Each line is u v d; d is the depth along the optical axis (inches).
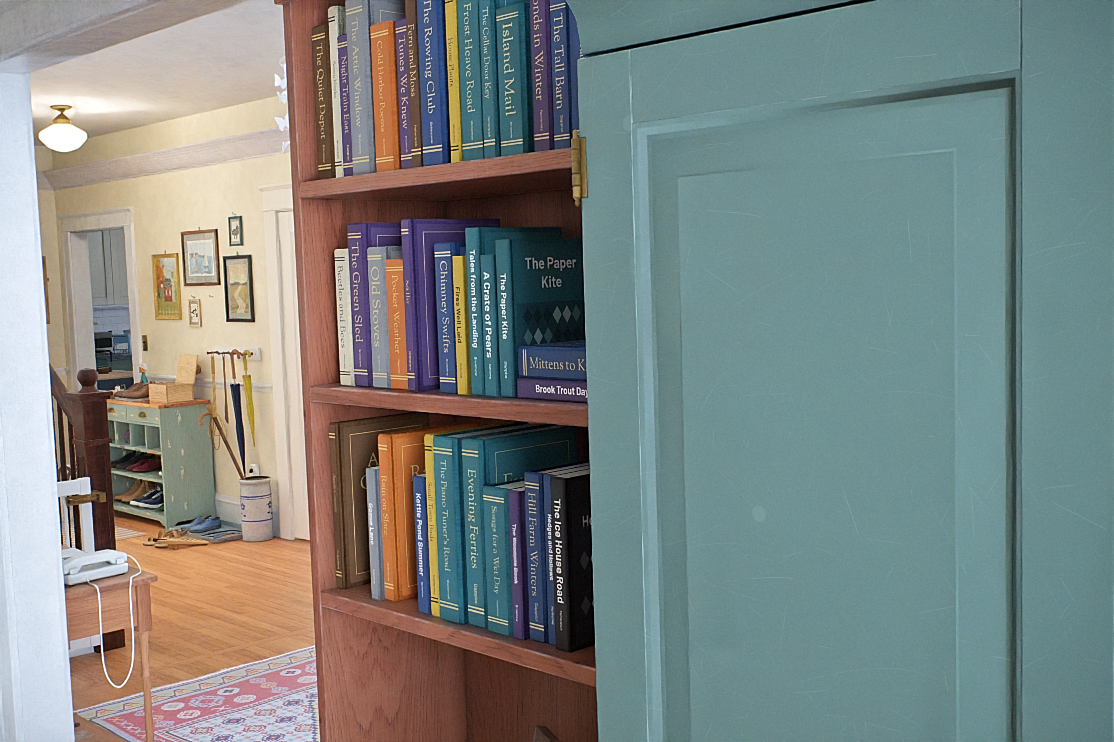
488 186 63.26
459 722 77.32
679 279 39.30
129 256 359.07
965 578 33.25
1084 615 30.93
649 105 39.50
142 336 358.66
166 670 209.84
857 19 34.01
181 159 329.13
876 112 34.18
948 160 32.52
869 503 35.07
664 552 41.02
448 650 76.48
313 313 68.79
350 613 67.80
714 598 39.36
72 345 391.52
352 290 66.88
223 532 321.63
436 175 59.54
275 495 315.16
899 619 34.70
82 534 215.86
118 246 507.74
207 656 216.90
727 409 38.36
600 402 42.11
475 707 76.98
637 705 42.07
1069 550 31.06
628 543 41.74
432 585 63.76
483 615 61.24
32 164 132.97
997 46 31.29
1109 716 30.69
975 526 32.97
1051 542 31.37
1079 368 30.50
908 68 33.06
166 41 226.49
